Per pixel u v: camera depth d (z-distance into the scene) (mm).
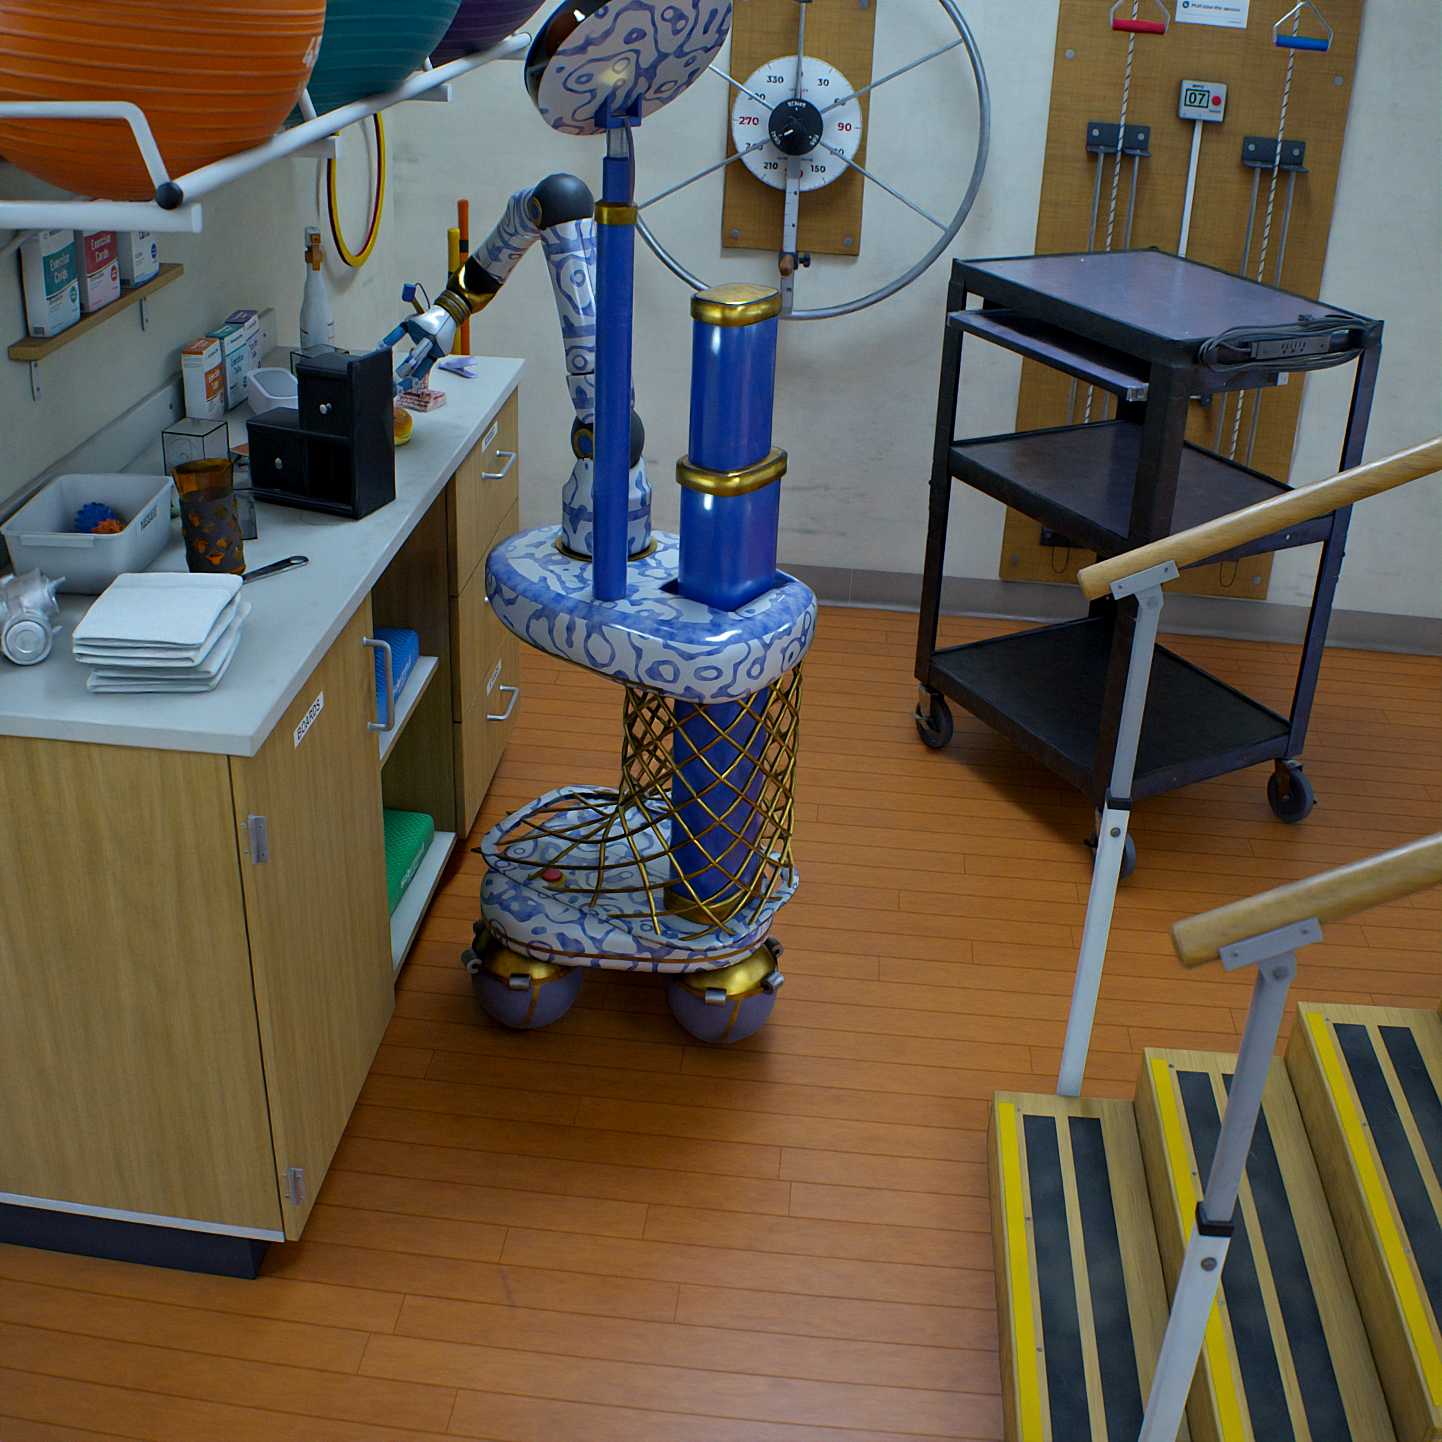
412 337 2685
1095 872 2407
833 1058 2783
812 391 4236
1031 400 4180
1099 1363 2084
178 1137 2136
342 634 2233
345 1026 2380
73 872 1965
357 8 2072
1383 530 4270
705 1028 2719
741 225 4047
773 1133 2610
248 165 1771
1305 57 3762
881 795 3578
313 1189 2262
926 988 2970
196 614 1964
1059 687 3637
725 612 2383
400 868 2905
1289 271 3985
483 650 3166
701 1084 2707
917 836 3435
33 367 2303
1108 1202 2352
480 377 3145
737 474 2336
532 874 2749
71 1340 2141
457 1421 2079
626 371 2260
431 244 4142
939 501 3551
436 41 2261
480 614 3113
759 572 2448
